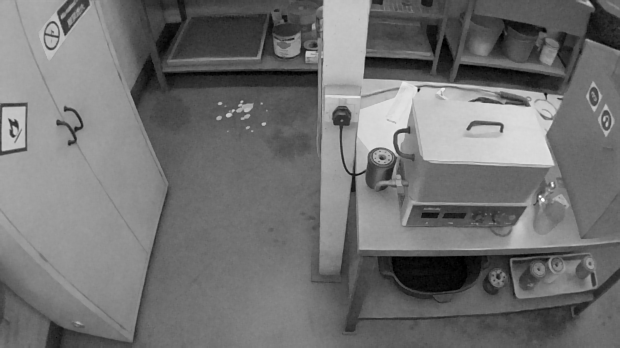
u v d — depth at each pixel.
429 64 2.936
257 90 2.763
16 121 0.931
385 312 1.632
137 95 2.716
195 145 2.475
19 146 0.957
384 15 3.044
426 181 0.956
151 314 1.841
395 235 1.121
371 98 1.448
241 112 2.638
